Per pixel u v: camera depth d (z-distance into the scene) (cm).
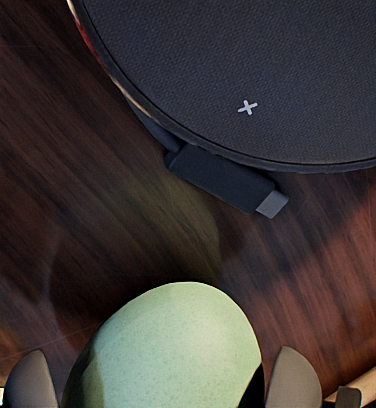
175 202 20.6
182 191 20.4
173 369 18.6
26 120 18.3
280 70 15.5
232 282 22.8
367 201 21.5
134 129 18.9
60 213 20.3
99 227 20.8
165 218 20.9
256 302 23.5
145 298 20.0
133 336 19.2
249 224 21.4
